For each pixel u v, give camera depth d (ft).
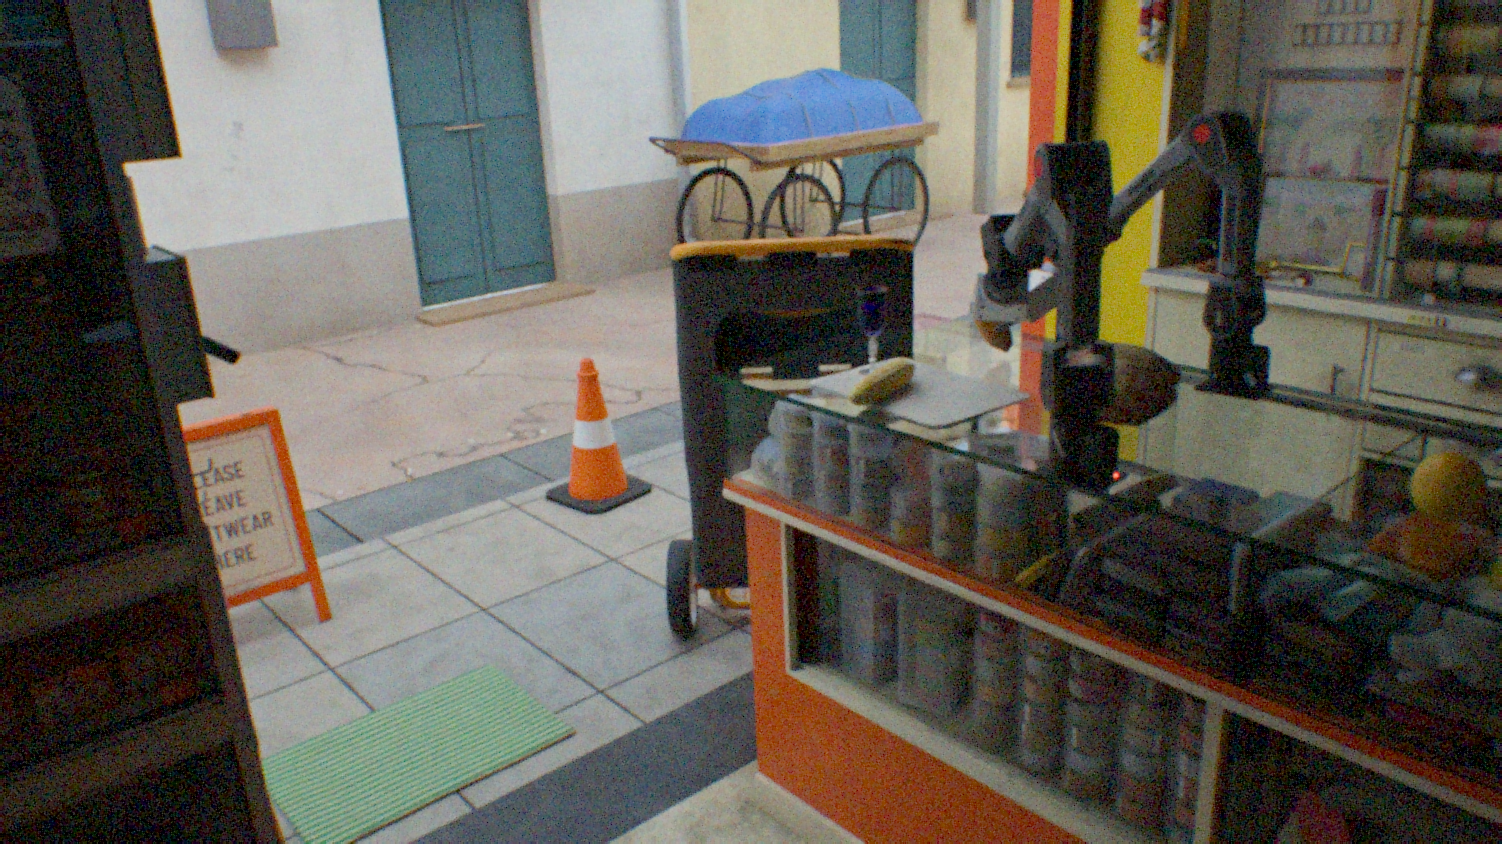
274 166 19.591
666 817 7.793
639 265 25.076
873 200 30.010
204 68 18.536
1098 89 9.686
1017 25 32.173
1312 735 4.421
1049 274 6.543
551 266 24.078
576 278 24.088
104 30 3.880
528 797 8.065
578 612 10.603
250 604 11.054
